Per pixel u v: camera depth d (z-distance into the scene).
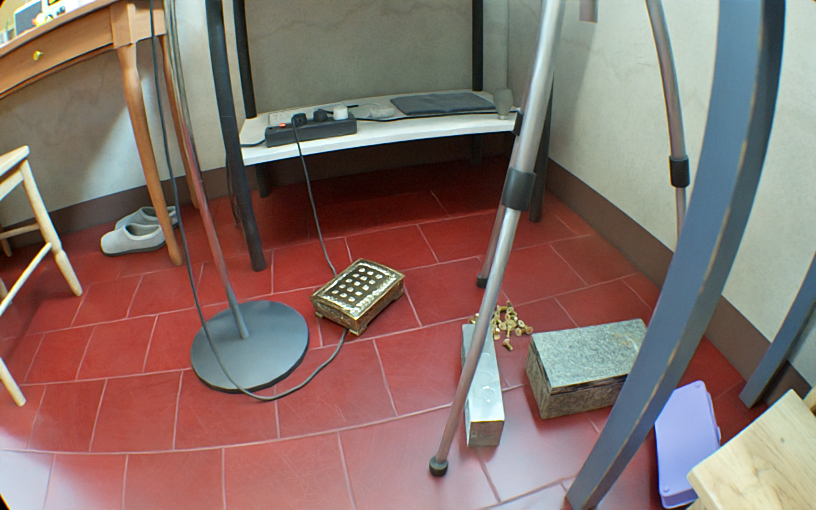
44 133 1.040
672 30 0.692
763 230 0.590
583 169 1.154
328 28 1.225
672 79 0.428
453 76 1.427
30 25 0.741
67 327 0.822
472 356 0.502
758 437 0.308
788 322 0.503
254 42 1.177
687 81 0.700
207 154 1.320
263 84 1.260
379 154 1.508
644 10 0.749
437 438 0.635
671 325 0.311
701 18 0.604
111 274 1.023
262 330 0.815
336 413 0.678
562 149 1.239
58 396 0.635
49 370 0.691
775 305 0.575
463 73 1.430
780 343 0.521
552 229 1.161
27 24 0.733
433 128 1.034
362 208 1.290
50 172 1.119
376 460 0.601
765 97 0.195
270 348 0.777
